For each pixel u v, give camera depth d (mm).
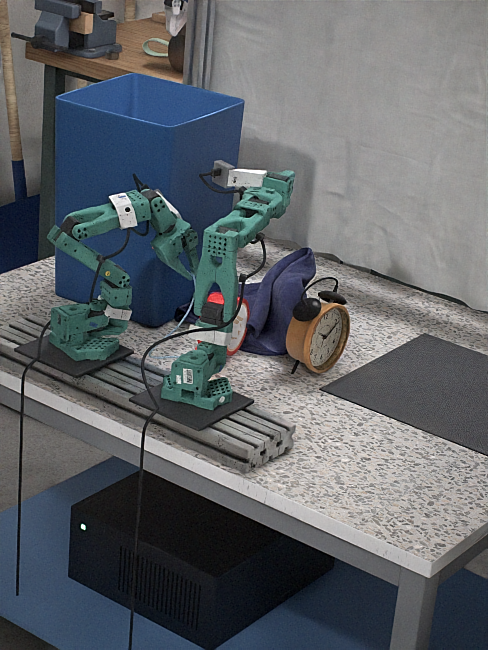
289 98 3072
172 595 2742
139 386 2423
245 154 3184
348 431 2429
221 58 3146
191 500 2895
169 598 2749
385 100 2941
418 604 2142
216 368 2423
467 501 2256
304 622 2832
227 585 2698
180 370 2338
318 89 3037
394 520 2190
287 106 3079
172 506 2869
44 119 4045
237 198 3225
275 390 2542
